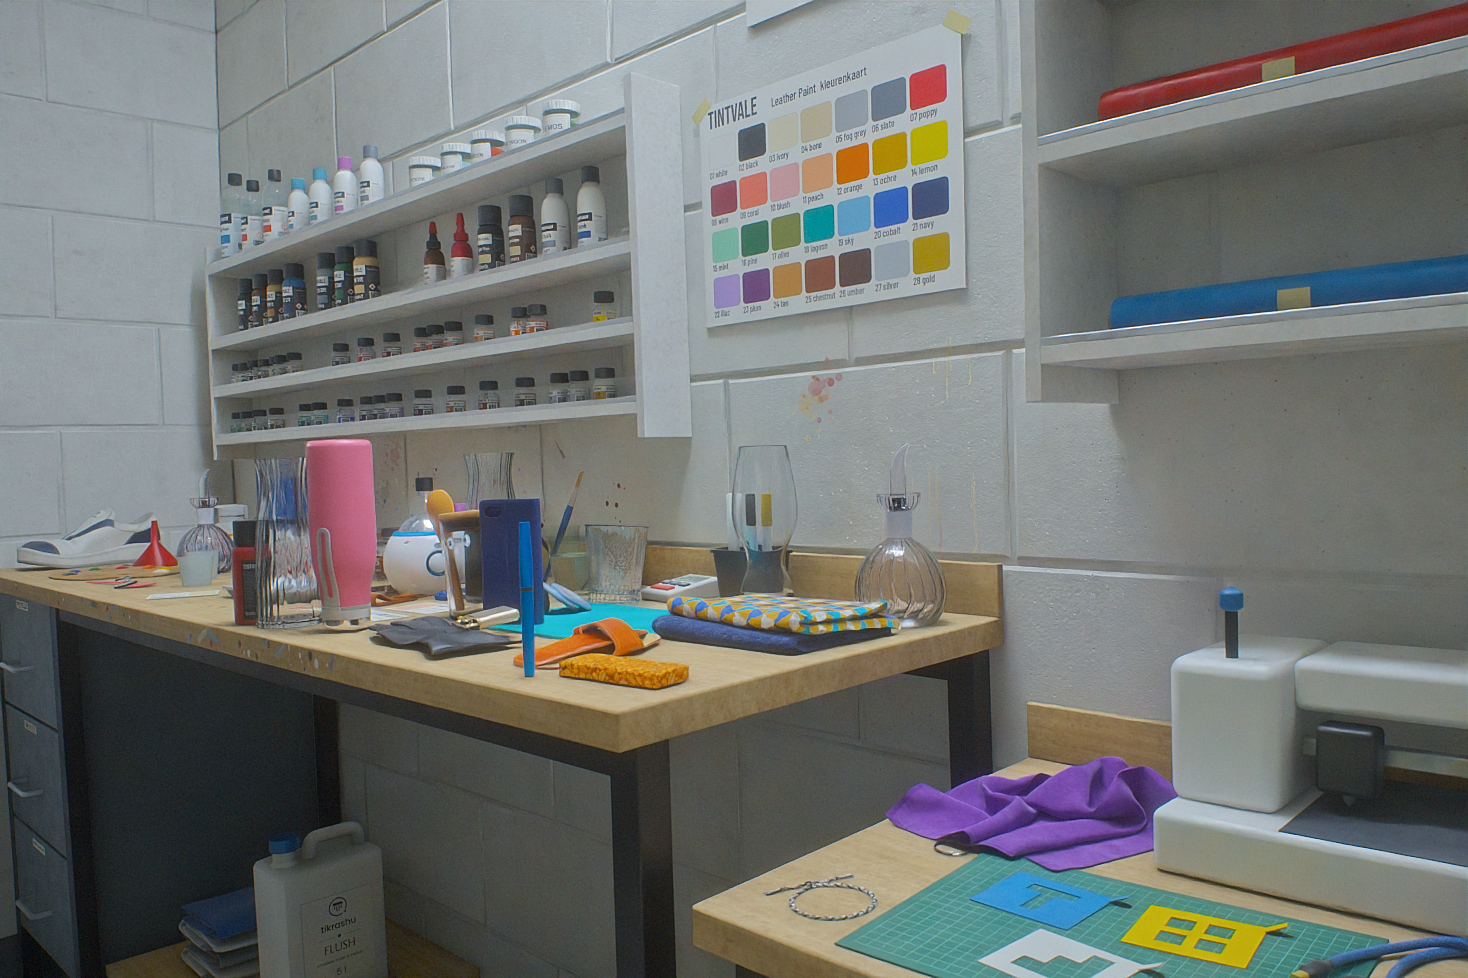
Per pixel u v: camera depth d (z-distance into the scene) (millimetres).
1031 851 900
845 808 1391
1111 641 1132
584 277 1683
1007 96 1188
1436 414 920
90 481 2460
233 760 2225
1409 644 942
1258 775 838
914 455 1290
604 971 1757
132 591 1780
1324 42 844
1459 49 758
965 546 1247
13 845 2300
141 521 2446
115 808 2064
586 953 1788
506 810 1933
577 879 1795
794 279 1401
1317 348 925
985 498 1226
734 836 1534
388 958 2024
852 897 830
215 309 2526
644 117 1487
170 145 2577
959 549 1253
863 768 1368
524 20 1777
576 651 1003
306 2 2307
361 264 2051
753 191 1443
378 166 2031
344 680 1114
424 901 2153
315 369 2158
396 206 1912
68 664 1976
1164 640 1094
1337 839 777
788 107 1394
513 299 1841
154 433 2558
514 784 1910
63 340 2417
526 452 1839
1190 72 919
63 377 2418
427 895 2137
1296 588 1005
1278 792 835
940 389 1261
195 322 2623
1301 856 785
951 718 1219
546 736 936
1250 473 1029
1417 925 735
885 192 1296
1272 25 993
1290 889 791
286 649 1206
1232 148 955
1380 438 951
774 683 938
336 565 1241
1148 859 888
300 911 1803
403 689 1032
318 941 1824
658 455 1607
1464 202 896
